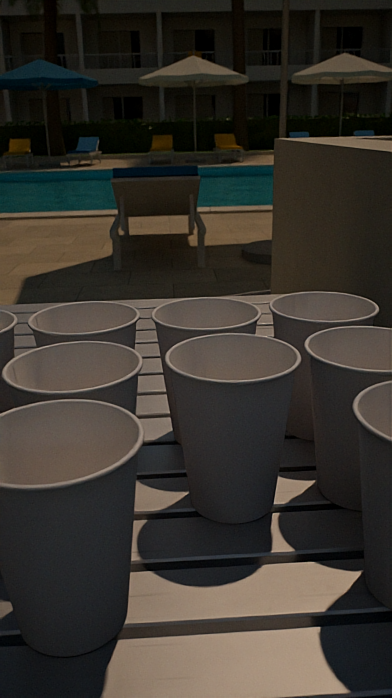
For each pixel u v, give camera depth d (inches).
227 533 15.87
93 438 13.48
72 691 11.50
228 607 13.43
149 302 36.85
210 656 12.20
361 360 17.93
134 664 12.06
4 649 12.47
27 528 10.68
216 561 15.07
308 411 19.91
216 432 14.97
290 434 20.93
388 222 29.57
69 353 17.01
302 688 11.45
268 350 17.02
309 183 45.52
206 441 15.24
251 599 13.64
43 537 10.76
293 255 52.36
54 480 13.73
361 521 16.21
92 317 21.00
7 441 12.92
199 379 14.36
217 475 15.59
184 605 13.52
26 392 13.98
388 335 17.49
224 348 17.43
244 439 14.99
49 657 12.26
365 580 14.12
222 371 17.59
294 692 11.37
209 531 15.97
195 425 15.23
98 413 13.28
